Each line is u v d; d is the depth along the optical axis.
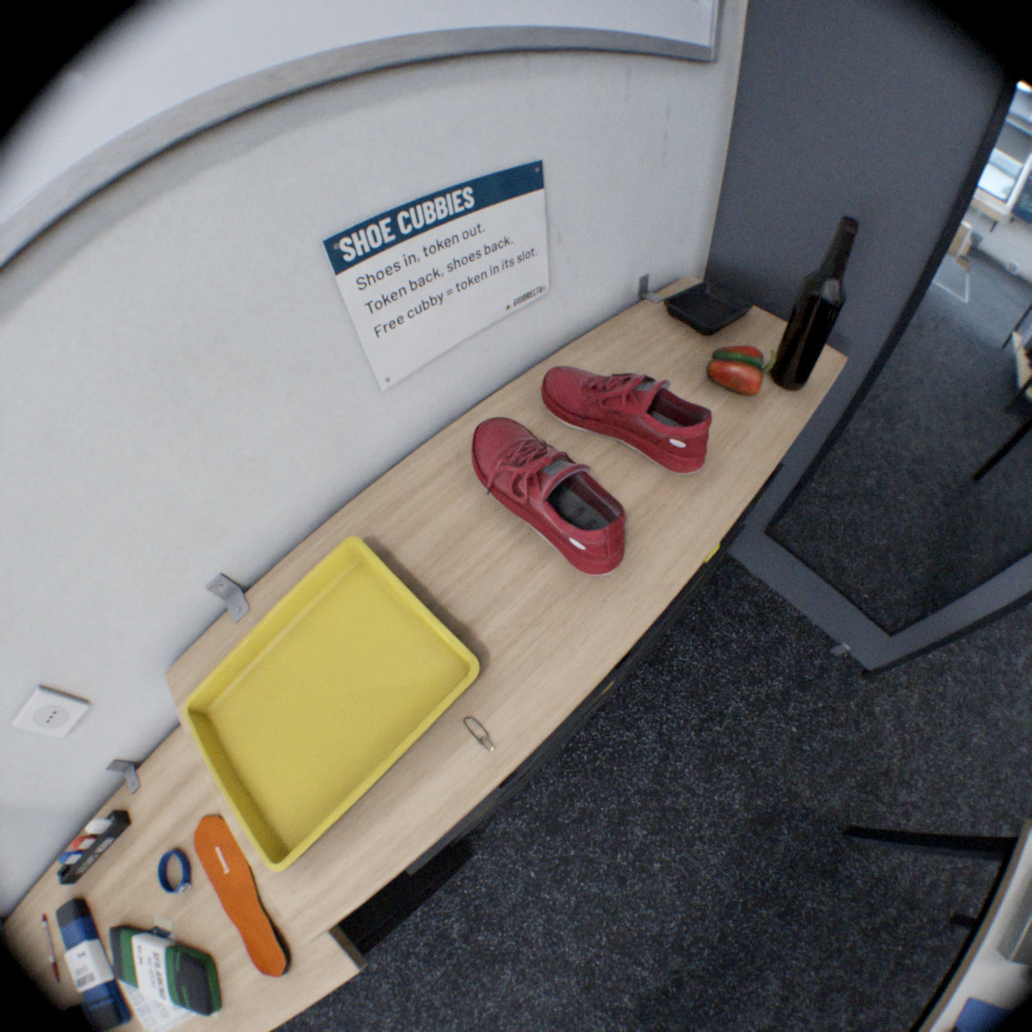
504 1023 0.813
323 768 0.368
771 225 0.641
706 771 1.188
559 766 1.238
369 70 0.214
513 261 0.488
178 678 0.421
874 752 1.128
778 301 0.753
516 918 1.001
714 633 1.413
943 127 0.283
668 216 0.641
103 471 0.270
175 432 0.314
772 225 0.640
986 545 0.640
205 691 0.385
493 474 0.482
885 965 0.730
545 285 0.557
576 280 0.602
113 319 0.212
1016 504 0.537
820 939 0.843
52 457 0.221
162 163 0.167
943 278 0.444
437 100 0.277
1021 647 1.188
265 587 0.480
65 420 0.218
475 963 0.925
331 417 0.454
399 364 0.474
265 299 0.310
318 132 0.236
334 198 0.291
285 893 0.303
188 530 0.382
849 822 1.027
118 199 0.160
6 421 0.172
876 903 0.860
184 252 0.227
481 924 0.993
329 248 0.318
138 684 0.413
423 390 0.536
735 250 0.742
